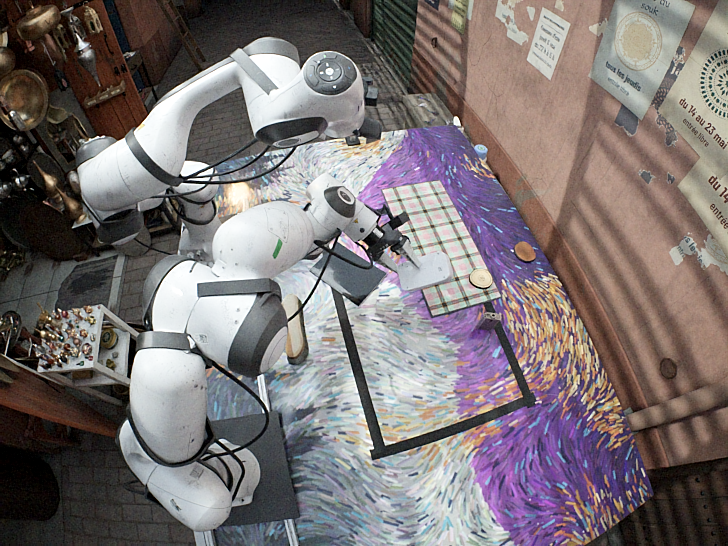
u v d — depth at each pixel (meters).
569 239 1.437
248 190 1.322
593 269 1.300
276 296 0.428
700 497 0.717
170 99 0.431
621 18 0.794
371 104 0.617
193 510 0.383
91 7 1.253
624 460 0.724
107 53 1.528
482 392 0.882
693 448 0.746
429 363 0.934
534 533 0.643
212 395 0.867
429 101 2.465
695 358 0.783
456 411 0.854
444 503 0.712
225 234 0.407
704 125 0.641
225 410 0.845
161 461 0.351
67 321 1.147
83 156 0.468
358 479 0.753
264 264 0.420
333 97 0.406
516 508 0.689
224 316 0.372
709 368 0.721
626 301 1.118
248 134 2.921
